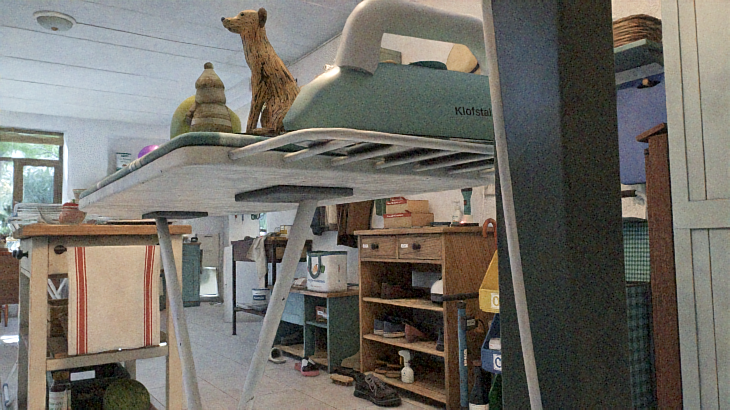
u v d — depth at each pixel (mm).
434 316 3140
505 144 339
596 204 354
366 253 3031
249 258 4386
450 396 2471
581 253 342
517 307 334
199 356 3900
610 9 378
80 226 1735
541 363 352
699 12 1513
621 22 1999
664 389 1618
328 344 3325
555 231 346
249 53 628
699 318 1496
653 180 1658
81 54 4413
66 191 6496
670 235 1613
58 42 4144
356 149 479
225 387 3051
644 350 1850
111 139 6994
